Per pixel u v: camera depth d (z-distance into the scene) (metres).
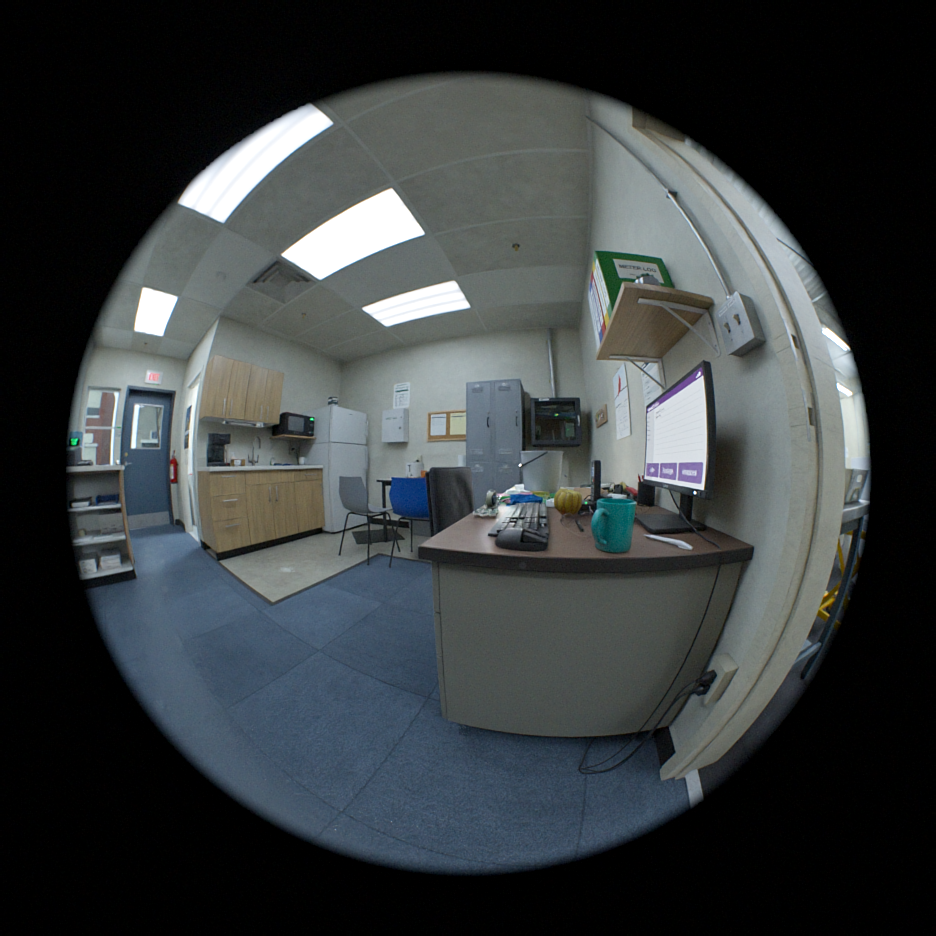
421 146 0.573
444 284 2.114
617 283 0.582
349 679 0.789
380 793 0.282
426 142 0.545
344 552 2.426
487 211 1.171
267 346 2.457
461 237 1.458
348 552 2.438
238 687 0.499
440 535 0.601
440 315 2.720
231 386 1.865
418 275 1.939
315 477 2.917
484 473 2.775
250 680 0.572
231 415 1.920
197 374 1.777
